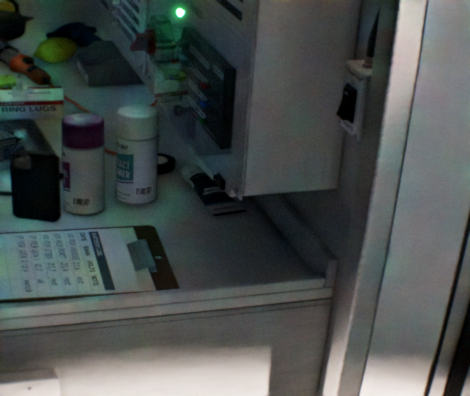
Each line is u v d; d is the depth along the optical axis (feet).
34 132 6.931
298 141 4.986
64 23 9.404
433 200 4.660
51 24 9.366
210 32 5.181
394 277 4.856
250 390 5.671
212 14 5.113
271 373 5.637
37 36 9.029
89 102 7.623
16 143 6.853
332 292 5.422
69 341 5.169
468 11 4.164
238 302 5.298
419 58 4.236
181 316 5.256
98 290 5.254
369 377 5.194
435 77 4.301
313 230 5.600
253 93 4.781
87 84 7.965
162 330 5.277
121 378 5.391
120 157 6.019
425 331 5.110
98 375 5.341
